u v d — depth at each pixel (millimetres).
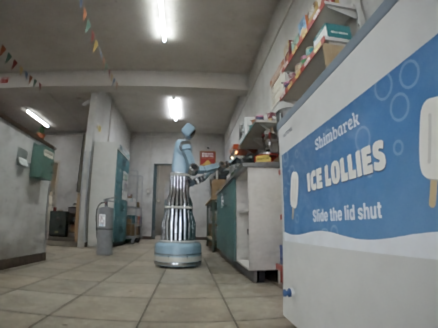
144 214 7566
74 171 7611
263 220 1999
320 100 789
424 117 401
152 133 8051
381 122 515
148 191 7665
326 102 752
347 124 644
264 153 2521
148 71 4742
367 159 563
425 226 393
